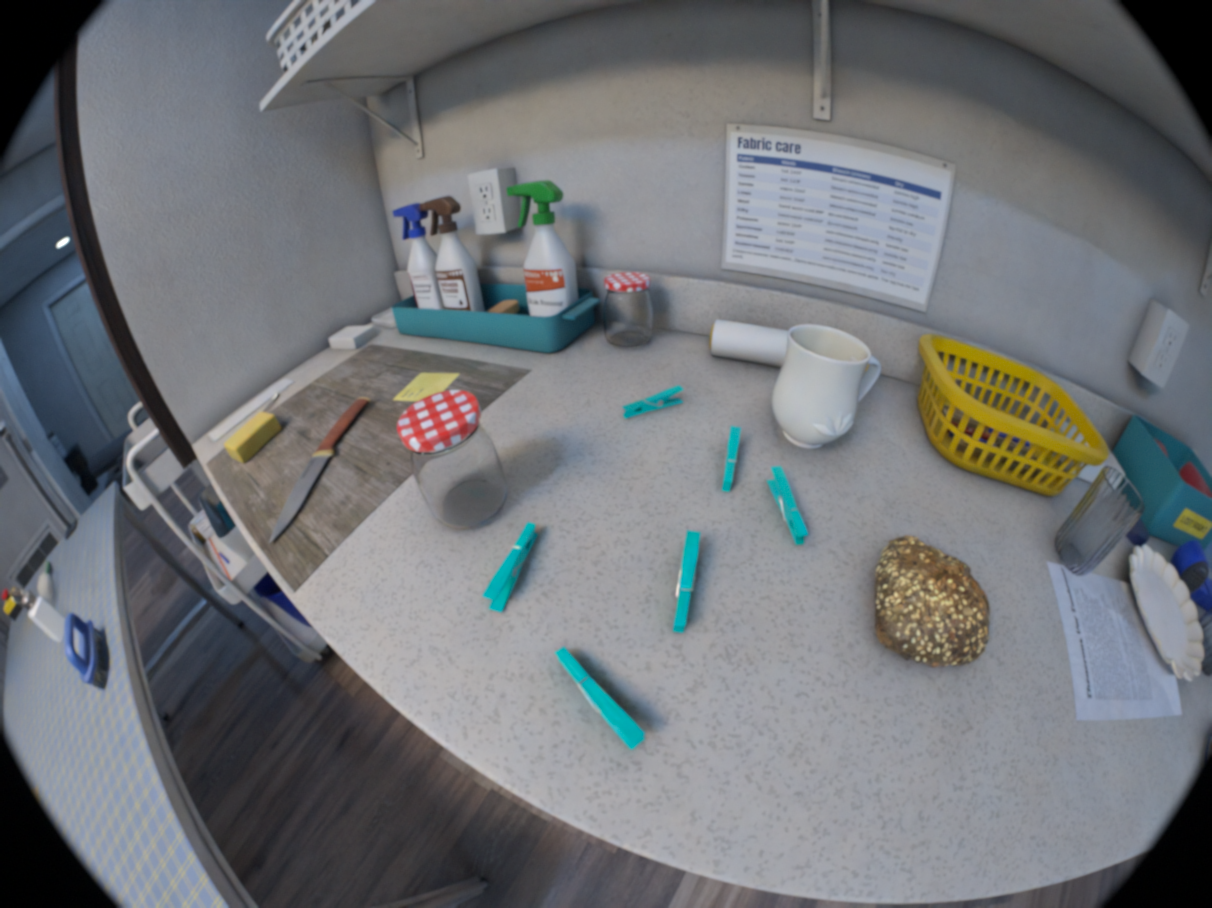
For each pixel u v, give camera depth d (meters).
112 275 0.236
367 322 0.787
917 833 0.105
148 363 0.345
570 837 0.658
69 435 1.513
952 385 0.299
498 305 0.651
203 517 0.817
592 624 0.247
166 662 0.806
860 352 0.324
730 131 0.397
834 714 0.180
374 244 0.732
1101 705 0.097
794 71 0.311
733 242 0.495
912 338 0.434
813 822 0.131
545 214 0.494
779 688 0.200
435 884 0.513
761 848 0.126
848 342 0.338
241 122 0.337
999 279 0.330
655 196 0.504
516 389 0.489
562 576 0.278
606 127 0.460
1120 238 0.168
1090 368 0.289
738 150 0.409
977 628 0.170
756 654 0.221
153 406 0.399
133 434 0.585
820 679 0.200
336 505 0.338
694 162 0.449
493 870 0.571
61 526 0.648
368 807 0.653
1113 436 0.286
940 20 0.166
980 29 0.138
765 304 0.516
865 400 0.438
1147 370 0.192
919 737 0.152
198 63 0.189
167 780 0.144
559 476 0.361
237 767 0.613
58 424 1.346
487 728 0.190
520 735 0.188
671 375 0.497
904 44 0.217
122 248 0.237
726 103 0.376
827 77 0.294
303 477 0.365
